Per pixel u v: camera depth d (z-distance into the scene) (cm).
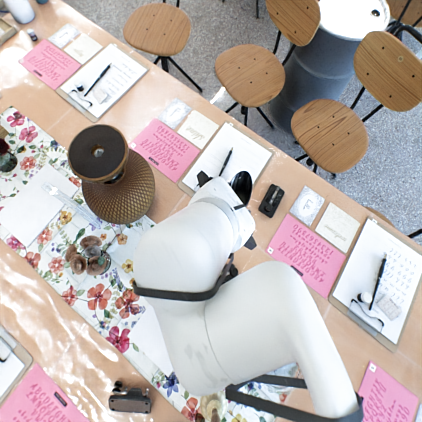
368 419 71.3
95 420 69.1
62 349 74.3
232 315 19.2
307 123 136.0
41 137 97.0
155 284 19.9
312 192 93.7
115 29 223.1
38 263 81.8
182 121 102.0
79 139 62.1
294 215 90.6
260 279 19.4
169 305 20.0
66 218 87.1
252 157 97.1
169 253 19.0
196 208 25.2
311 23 120.0
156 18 157.0
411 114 204.5
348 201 93.2
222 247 23.0
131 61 110.6
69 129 98.8
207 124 101.9
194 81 207.2
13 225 85.1
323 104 140.6
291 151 188.9
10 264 81.5
